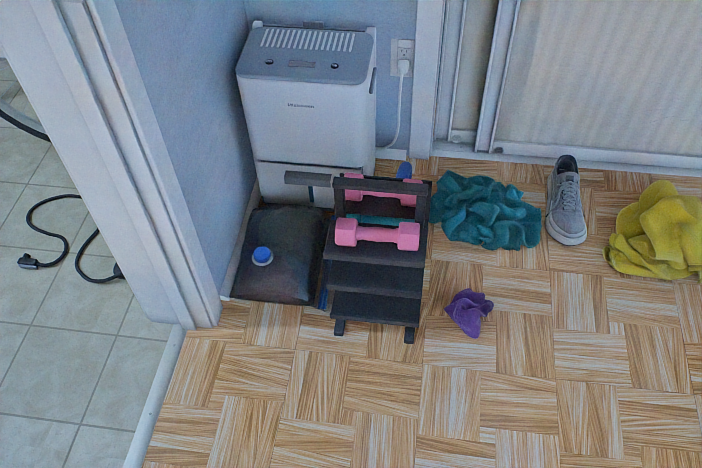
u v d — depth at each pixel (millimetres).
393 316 1515
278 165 1642
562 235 1678
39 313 1621
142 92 1059
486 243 1677
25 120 1930
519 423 1407
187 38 1258
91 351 1550
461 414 1424
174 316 1557
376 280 1429
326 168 1626
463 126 1903
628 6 1495
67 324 1599
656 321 1553
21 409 1463
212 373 1504
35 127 1942
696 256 1561
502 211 1710
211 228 1507
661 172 1851
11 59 978
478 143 1899
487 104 1781
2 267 1715
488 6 1587
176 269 1386
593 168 1871
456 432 1399
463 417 1420
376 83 1732
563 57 1628
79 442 1411
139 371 1513
